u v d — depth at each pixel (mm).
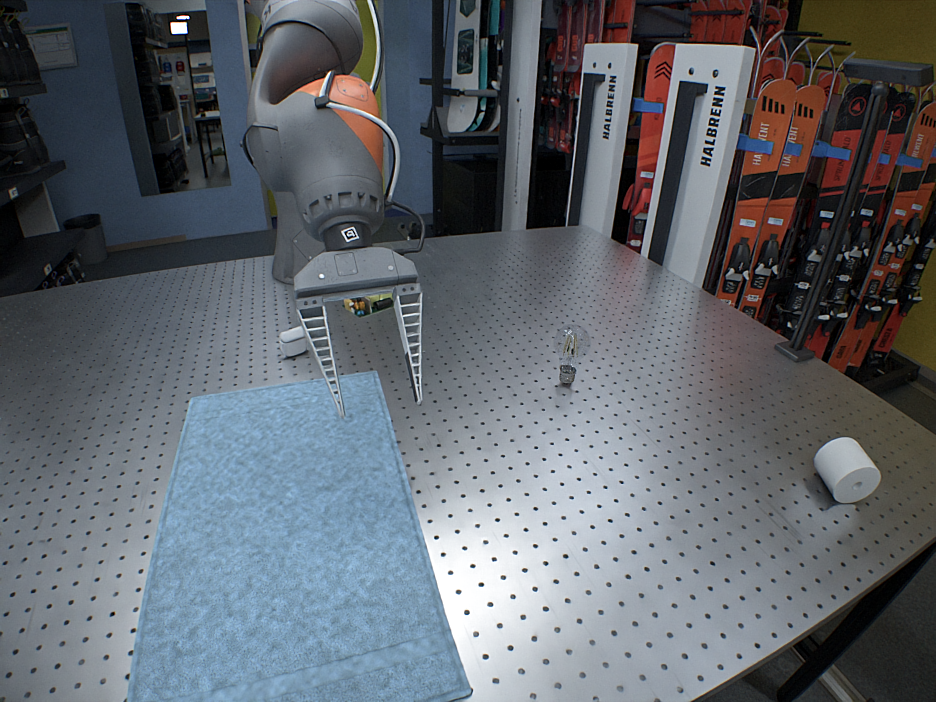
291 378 810
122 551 502
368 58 3951
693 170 1300
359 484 610
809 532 557
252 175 3796
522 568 519
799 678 997
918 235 1715
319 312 534
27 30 2642
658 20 2147
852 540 543
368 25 3809
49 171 1964
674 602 483
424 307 1052
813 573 506
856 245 1608
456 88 2920
